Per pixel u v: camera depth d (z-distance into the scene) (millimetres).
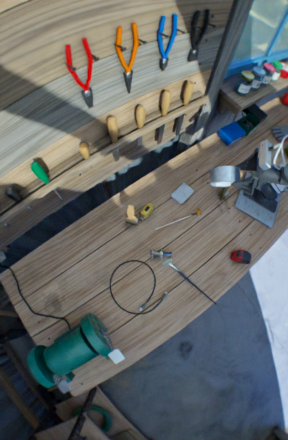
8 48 254
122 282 876
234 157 1079
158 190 1009
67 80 389
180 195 988
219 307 1643
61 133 511
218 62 619
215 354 1514
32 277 871
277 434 1119
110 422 1181
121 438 1149
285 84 857
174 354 1520
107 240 931
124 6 301
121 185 1268
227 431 1251
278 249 1800
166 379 1449
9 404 1012
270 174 573
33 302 836
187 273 891
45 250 911
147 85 548
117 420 1221
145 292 864
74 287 864
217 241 936
